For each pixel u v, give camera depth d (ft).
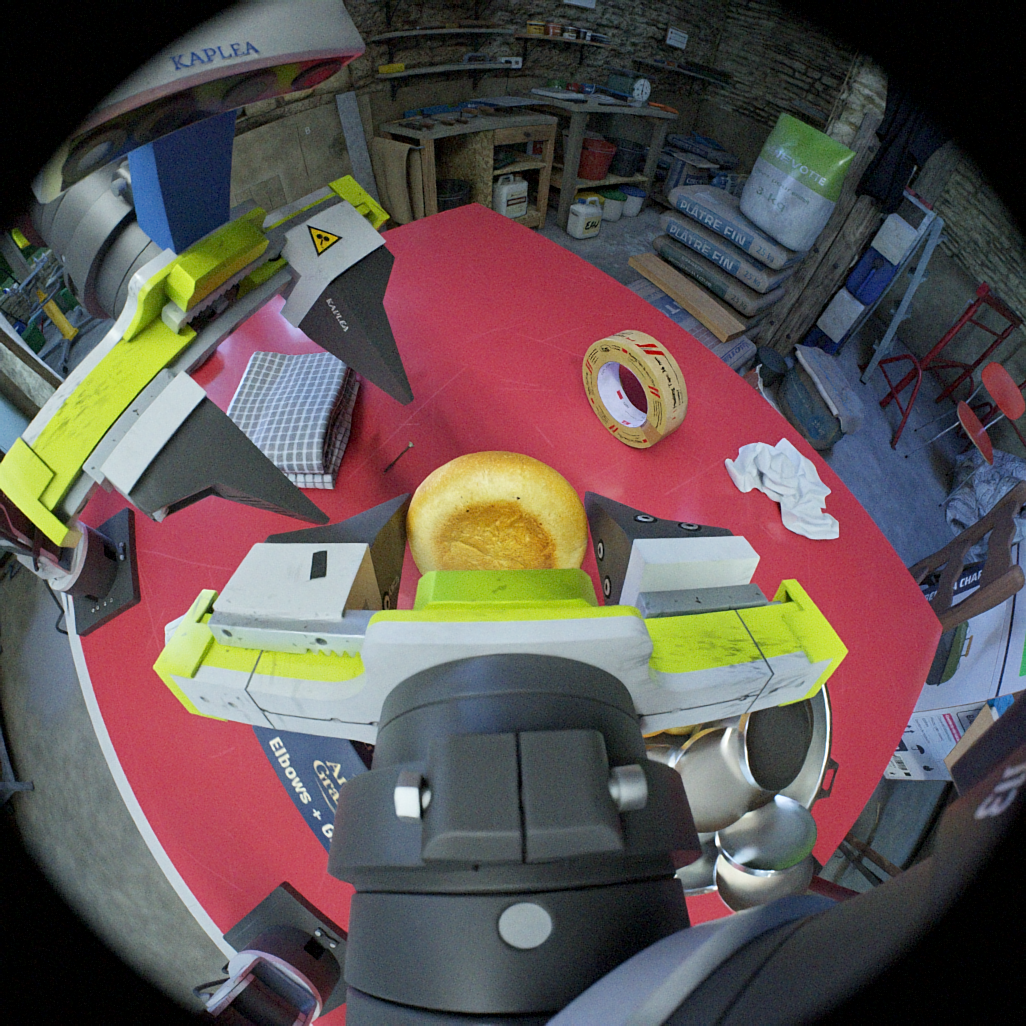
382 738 0.209
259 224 0.318
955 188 3.051
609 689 0.223
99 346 0.232
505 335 1.767
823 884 0.710
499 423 1.558
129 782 0.869
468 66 3.648
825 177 2.229
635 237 7.024
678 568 0.338
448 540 0.493
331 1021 0.566
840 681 1.195
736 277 3.933
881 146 1.737
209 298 0.300
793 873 0.683
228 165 0.213
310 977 0.542
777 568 1.378
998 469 4.028
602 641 0.224
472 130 4.181
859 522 1.492
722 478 1.523
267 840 0.896
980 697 1.040
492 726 0.182
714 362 1.805
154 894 2.058
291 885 0.834
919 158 1.531
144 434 0.255
